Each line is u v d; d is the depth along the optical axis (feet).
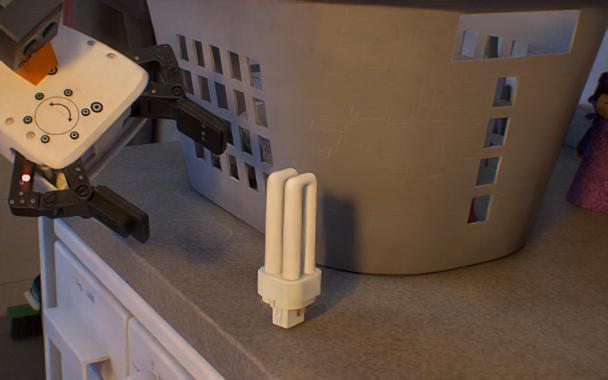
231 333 2.058
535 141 2.383
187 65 2.774
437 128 2.205
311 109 2.231
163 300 2.353
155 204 2.893
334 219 2.343
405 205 2.286
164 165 3.309
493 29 2.912
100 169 2.205
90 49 2.194
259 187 2.576
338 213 2.328
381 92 2.139
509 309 2.219
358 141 2.210
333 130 2.221
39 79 2.122
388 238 2.332
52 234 3.434
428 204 2.300
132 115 2.247
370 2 2.039
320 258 2.427
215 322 2.111
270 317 2.141
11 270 9.089
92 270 3.037
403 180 2.251
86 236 2.846
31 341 8.676
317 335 2.060
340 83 2.153
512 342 2.053
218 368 2.108
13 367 8.196
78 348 3.008
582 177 2.978
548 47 2.719
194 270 2.396
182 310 2.252
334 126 2.214
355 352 1.988
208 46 2.603
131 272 2.534
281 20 2.197
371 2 2.039
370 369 1.918
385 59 2.098
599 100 2.921
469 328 2.114
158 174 3.201
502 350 2.015
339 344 2.022
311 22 2.120
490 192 2.382
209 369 2.327
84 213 2.086
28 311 8.574
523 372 1.923
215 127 2.149
